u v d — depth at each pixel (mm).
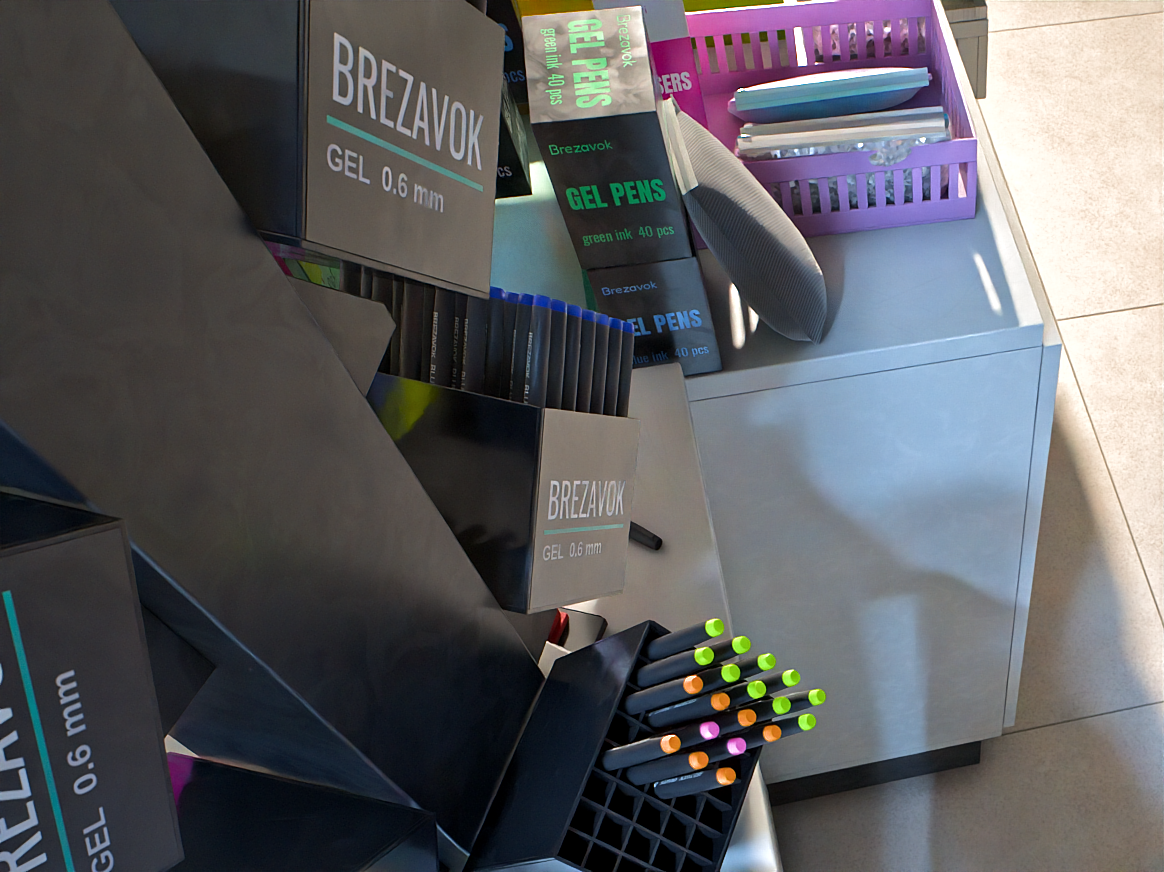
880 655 1377
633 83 727
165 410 349
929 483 1108
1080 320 2092
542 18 746
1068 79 2344
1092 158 2258
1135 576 1882
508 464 556
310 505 421
